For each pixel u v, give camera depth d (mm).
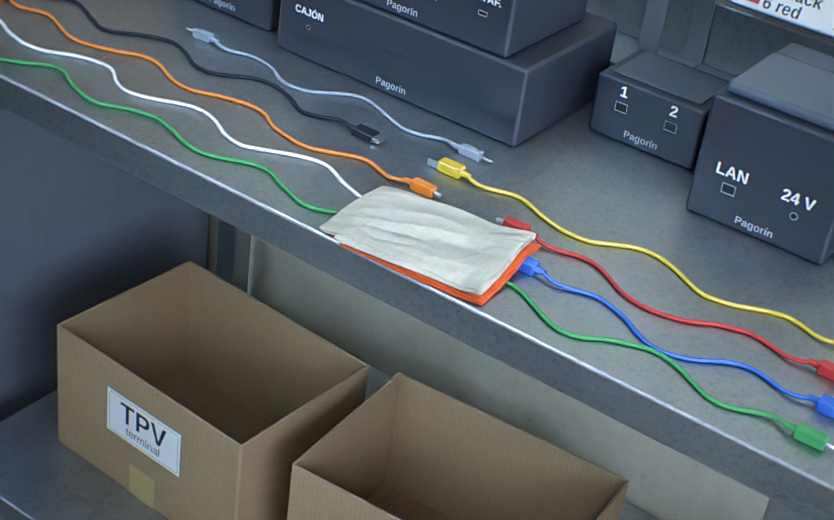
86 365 1942
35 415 2097
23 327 2162
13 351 2165
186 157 1419
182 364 2217
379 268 1303
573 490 1878
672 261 1367
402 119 1550
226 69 1600
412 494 2037
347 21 1591
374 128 1524
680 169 1533
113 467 1990
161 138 1446
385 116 1548
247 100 1542
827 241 1380
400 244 1311
